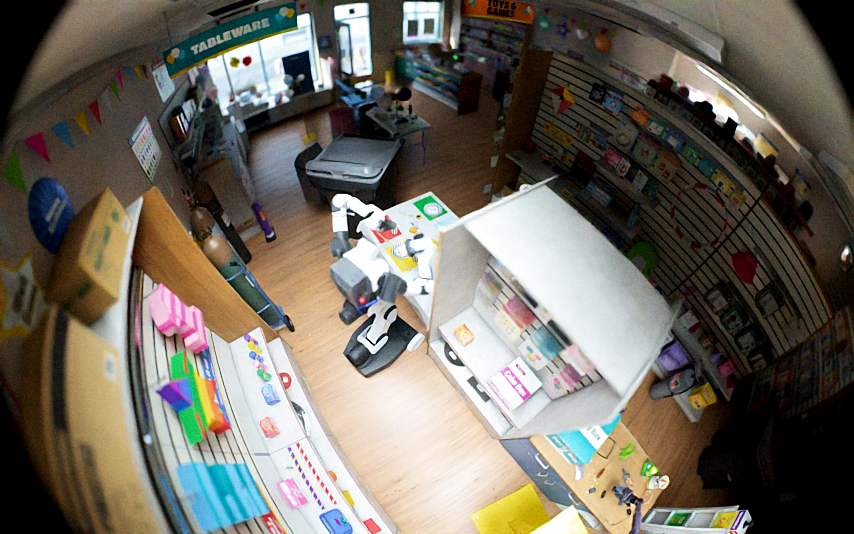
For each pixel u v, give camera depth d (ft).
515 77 8.288
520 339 6.057
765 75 1.210
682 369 7.360
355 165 7.973
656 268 8.342
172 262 3.787
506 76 19.997
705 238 6.114
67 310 1.104
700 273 6.643
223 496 1.937
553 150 10.322
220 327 5.692
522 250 3.916
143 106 4.175
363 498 5.128
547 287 3.567
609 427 4.185
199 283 4.525
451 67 17.359
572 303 3.433
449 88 18.228
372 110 12.921
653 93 8.066
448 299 6.053
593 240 4.131
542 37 15.067
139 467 0.894
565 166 10.212
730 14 0.658
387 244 8.025
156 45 4.518
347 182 8.199
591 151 8.823
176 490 1.616
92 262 1.334
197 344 3.808
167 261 3.690
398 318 8.683
